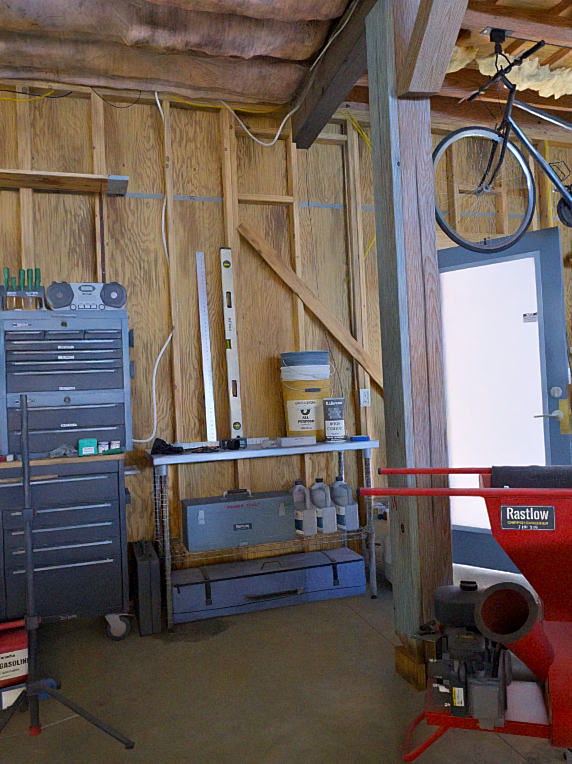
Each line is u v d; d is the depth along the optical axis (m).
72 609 2.948
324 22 3.075
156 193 3.758
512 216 4.570
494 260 3.847
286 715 2.283
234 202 3.817
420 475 2.450
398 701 2.348
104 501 3.013
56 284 3.158
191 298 3.803
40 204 3.548
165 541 3.137
